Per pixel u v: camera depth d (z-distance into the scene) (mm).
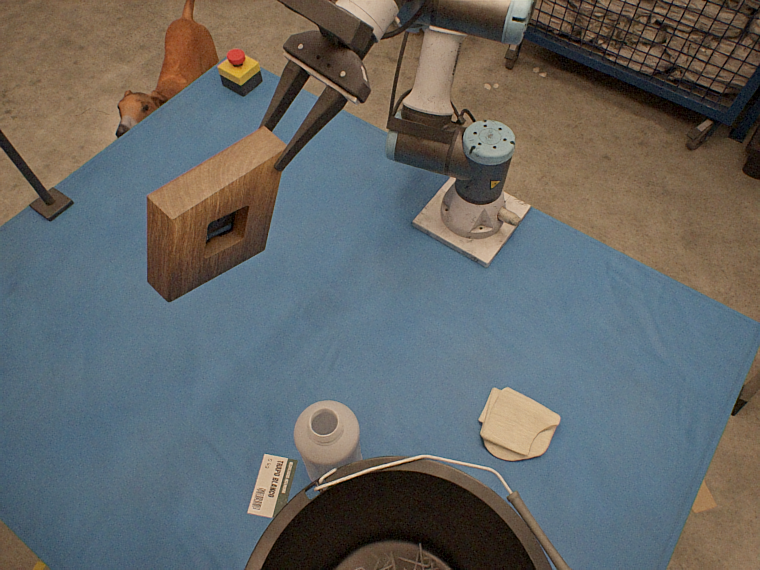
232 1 2780
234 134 1272
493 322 1034
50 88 2459
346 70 640
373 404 955
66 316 1038
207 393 964
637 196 2166
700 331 1026
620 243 2055
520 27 689
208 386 970
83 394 962
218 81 1361
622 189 2184
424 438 926
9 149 1022
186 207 602
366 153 1244
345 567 815
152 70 2522
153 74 2509
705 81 2096
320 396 961
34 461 906
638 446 920
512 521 612
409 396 962
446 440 924
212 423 937
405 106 982
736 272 1993
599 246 1120
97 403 954
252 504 873
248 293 1063
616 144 2303
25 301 1053
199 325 1029
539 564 591
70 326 1027
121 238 1126
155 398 959
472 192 1024
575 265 1097
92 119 2366
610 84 2485
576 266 1096
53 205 1153
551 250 1115
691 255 2029
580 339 1017
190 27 1895
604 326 1030
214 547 843
